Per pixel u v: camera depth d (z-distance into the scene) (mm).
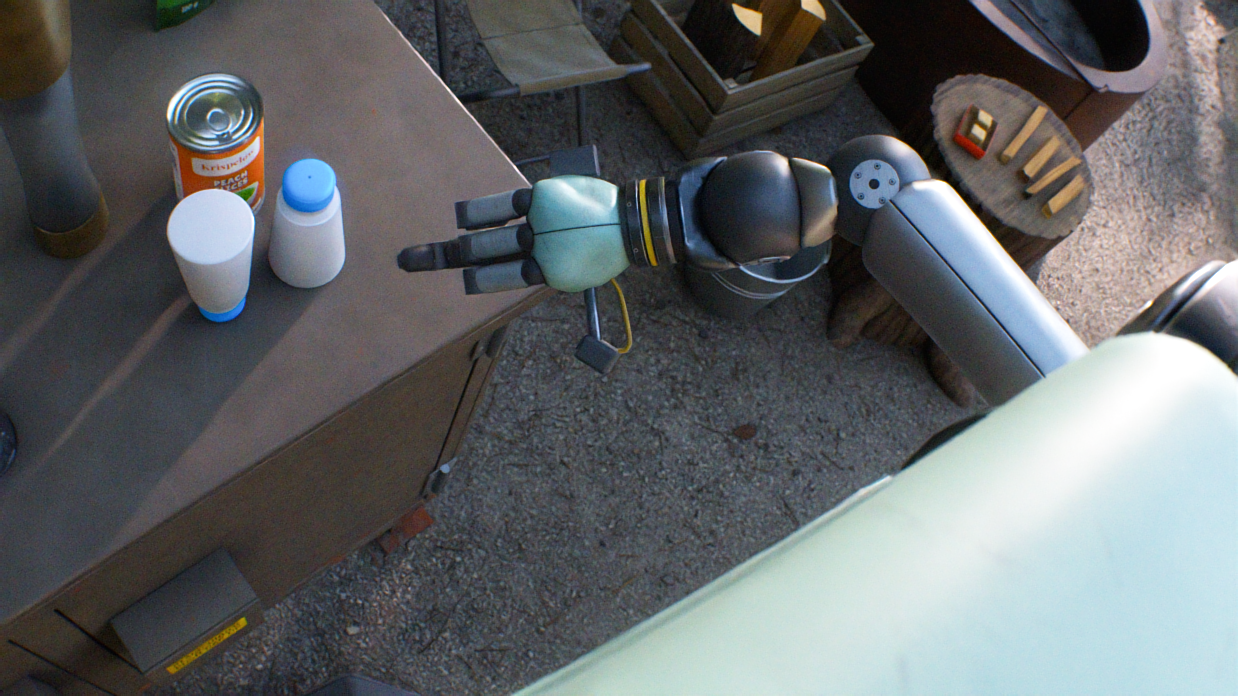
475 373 1048
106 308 700
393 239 797
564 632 1645
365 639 1546
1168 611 116
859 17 2402
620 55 2182
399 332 764
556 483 1761
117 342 692
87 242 704
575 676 118
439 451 1245
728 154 2210
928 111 1795
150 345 699
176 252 623
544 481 1756
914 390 2072
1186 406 134
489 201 652
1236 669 115
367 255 785
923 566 112
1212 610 118
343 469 1008
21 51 493
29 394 653
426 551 1641
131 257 724
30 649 762
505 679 1582
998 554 114
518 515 1715
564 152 663
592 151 661
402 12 2133
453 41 2138
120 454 658
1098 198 2558
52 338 677
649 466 1823
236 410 699
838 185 610
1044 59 2036
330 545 1267
